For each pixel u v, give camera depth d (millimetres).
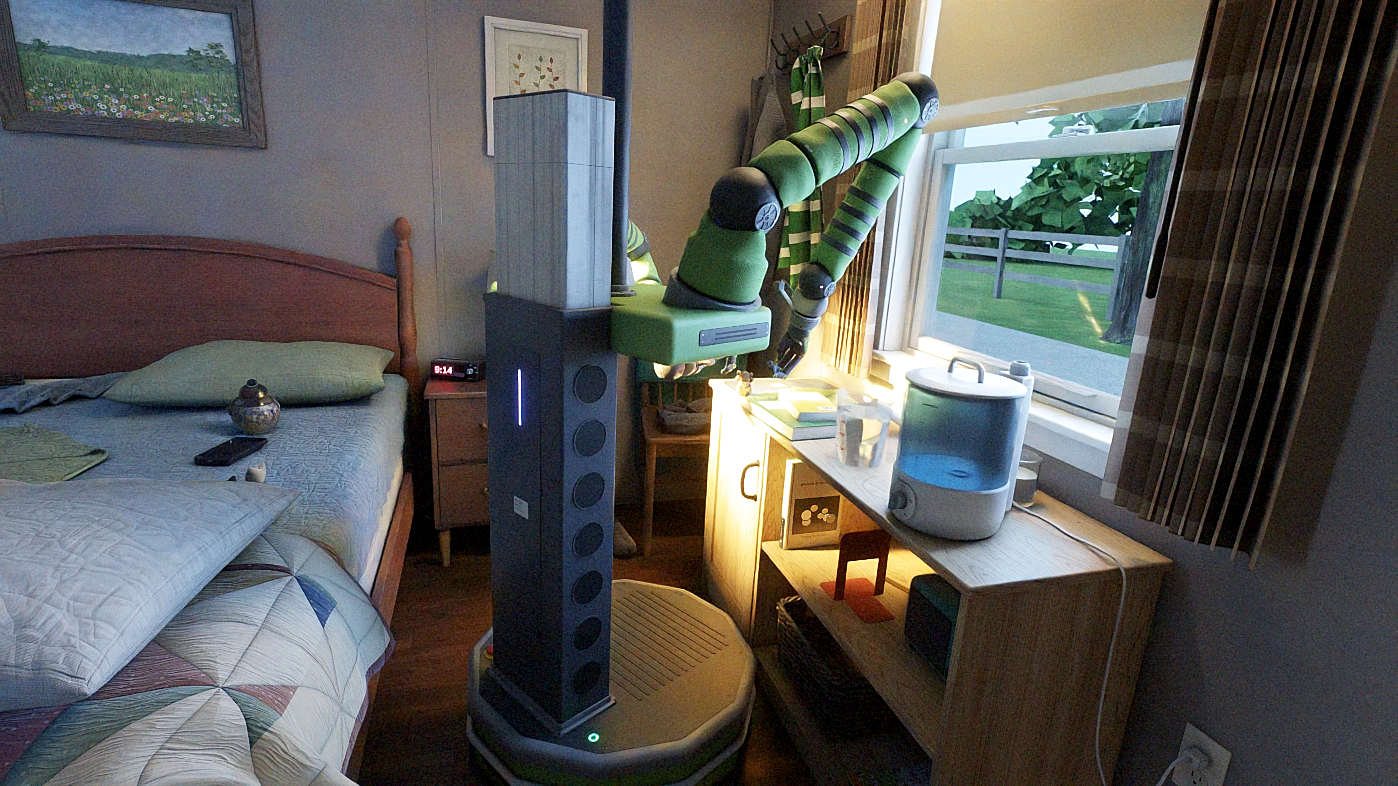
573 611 1237
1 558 736
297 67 2169
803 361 2384
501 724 1293
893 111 1207
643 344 1100
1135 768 1186
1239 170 906
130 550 806
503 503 1297
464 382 2282
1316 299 864
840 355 1949
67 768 660
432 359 2517
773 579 1813
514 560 1296
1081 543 1138
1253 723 1000
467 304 2504
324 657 897
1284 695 960
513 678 1374
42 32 1963
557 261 1094
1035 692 1096
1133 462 1076
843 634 1397
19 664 658
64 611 707
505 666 1390
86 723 703
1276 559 966
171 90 2084
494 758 1316
